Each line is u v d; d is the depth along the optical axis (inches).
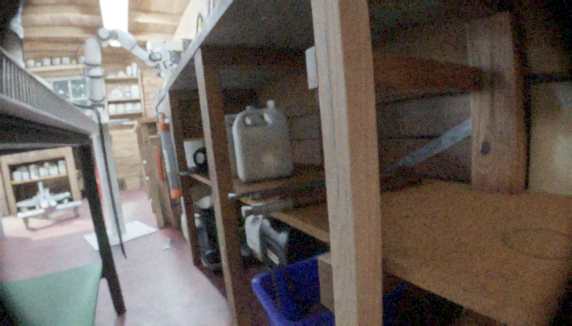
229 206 31.28
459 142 29.01
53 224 96.74
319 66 12.24
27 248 71.88
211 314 40.69
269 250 49.36
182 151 54.29
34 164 139.04
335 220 12.95
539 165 21.57
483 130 21.40
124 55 159.48
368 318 12.94
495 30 19.09
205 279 51.43
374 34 29.64
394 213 19.21
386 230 16.40
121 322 39.23
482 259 11.63
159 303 44.23
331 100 11.89
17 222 102.43
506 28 18.34
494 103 20.28
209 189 94.71
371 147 12.07
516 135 19.26
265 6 20.49
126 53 157.58
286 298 34.14
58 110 15.19
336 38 11.03
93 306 28.71
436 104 30.68
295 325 23.77
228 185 31.04
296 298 33.85
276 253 46.43
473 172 22.66
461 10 18.49
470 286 9.87
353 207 11.80
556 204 16.39
